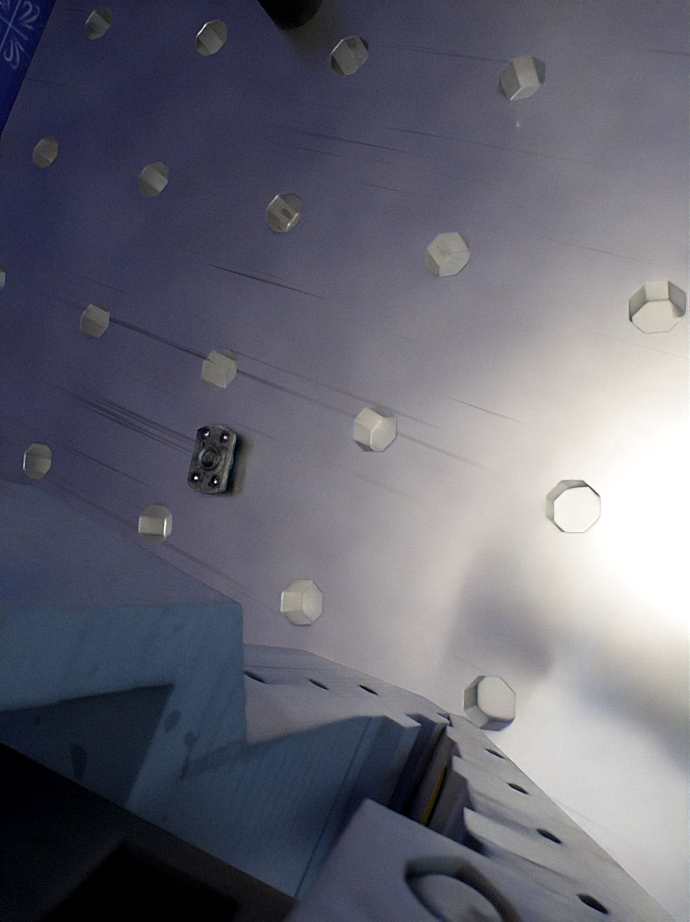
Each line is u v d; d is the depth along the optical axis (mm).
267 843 56
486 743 80
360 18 220
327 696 67
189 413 223
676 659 159
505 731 171
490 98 198
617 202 180
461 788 63
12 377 257
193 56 245
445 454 187
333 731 61
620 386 173
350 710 66
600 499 170
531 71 201
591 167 184
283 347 213
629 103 182
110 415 235
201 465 209
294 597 206
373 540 192
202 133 238
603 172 182
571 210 184
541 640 171
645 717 160
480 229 193
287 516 203
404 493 190
